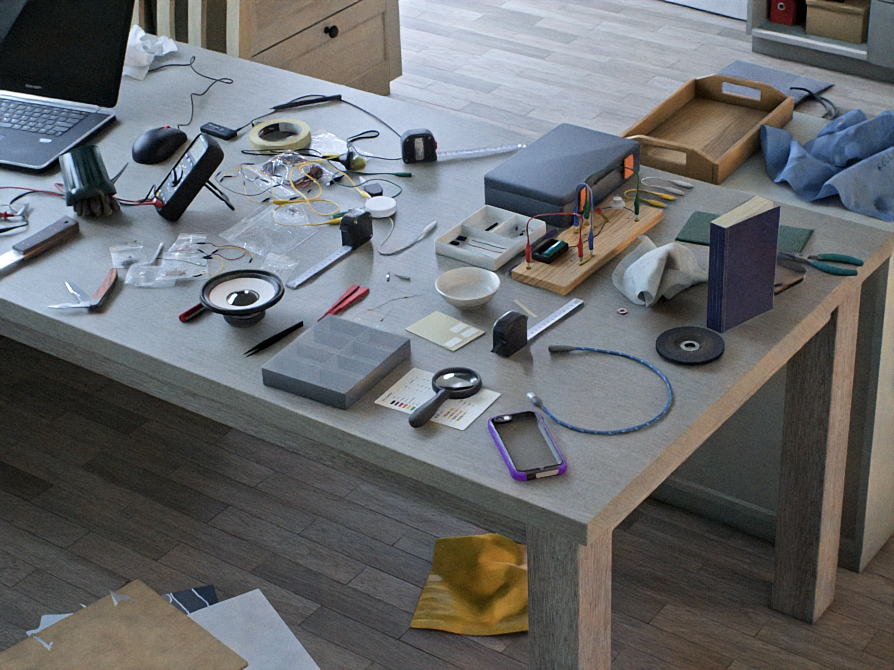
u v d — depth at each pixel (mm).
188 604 3502
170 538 3678
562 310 2880
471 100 5383
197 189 3159
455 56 5660
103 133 3503
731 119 3542
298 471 3854
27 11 3613
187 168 3164
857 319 3128
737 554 3565
